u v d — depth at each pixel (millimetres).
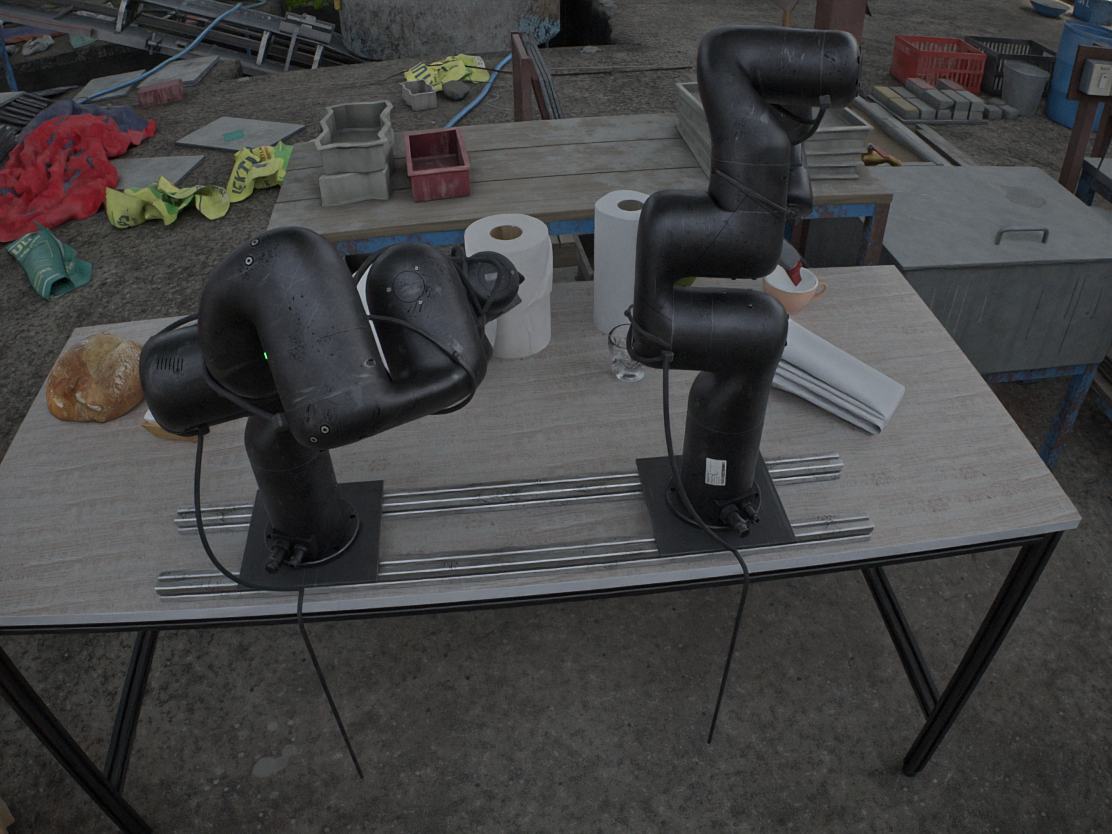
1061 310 1861
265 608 1048
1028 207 1953
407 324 686
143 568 1090
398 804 1641
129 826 1469
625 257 1363
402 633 1973
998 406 1305
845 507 1147
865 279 1612
